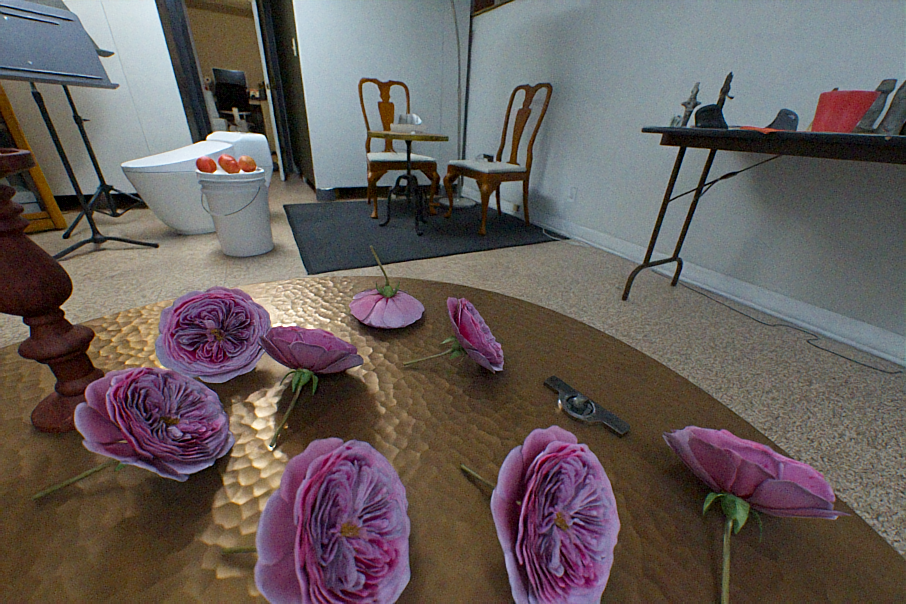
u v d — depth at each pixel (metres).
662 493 0.281
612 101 2.077
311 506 0.187
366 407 0.347
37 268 0.267
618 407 0.367
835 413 1.004
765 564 0.238
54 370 0.301
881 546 0.254
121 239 1.808
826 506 0.208
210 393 0.315
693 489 0.286
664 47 1.776
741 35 1.500
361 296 0.504
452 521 0.252
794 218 1.452
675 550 0.243
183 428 0.274
